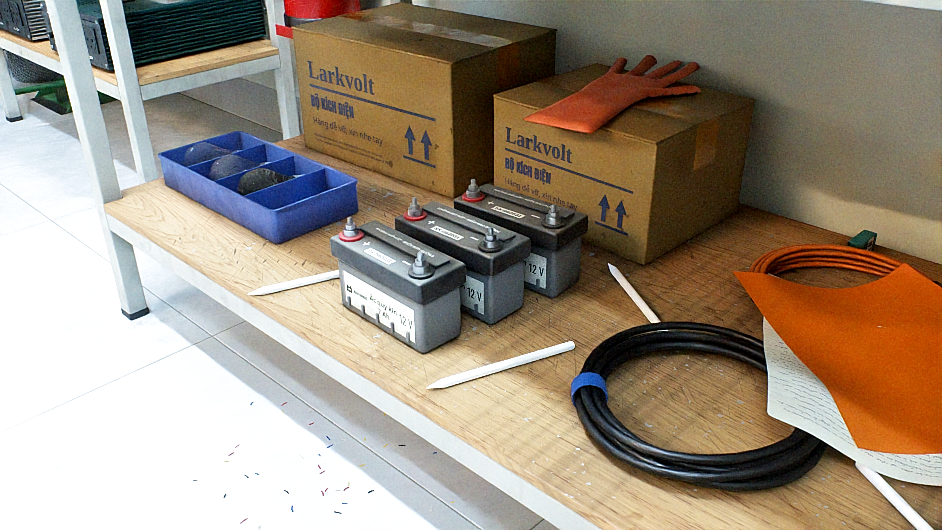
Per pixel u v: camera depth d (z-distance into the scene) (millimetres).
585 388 750
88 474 994
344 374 868
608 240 1042
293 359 1198
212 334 1259
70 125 2130
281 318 925
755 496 671
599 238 1051
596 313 920
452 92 1122
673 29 1200
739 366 828
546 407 776
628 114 1023
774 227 1102
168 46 1700
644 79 1109
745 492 676
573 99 1041
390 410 827
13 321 1300
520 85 1230
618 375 818
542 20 1361
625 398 786
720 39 1154
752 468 658
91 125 1152
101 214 1220
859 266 987
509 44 1179
